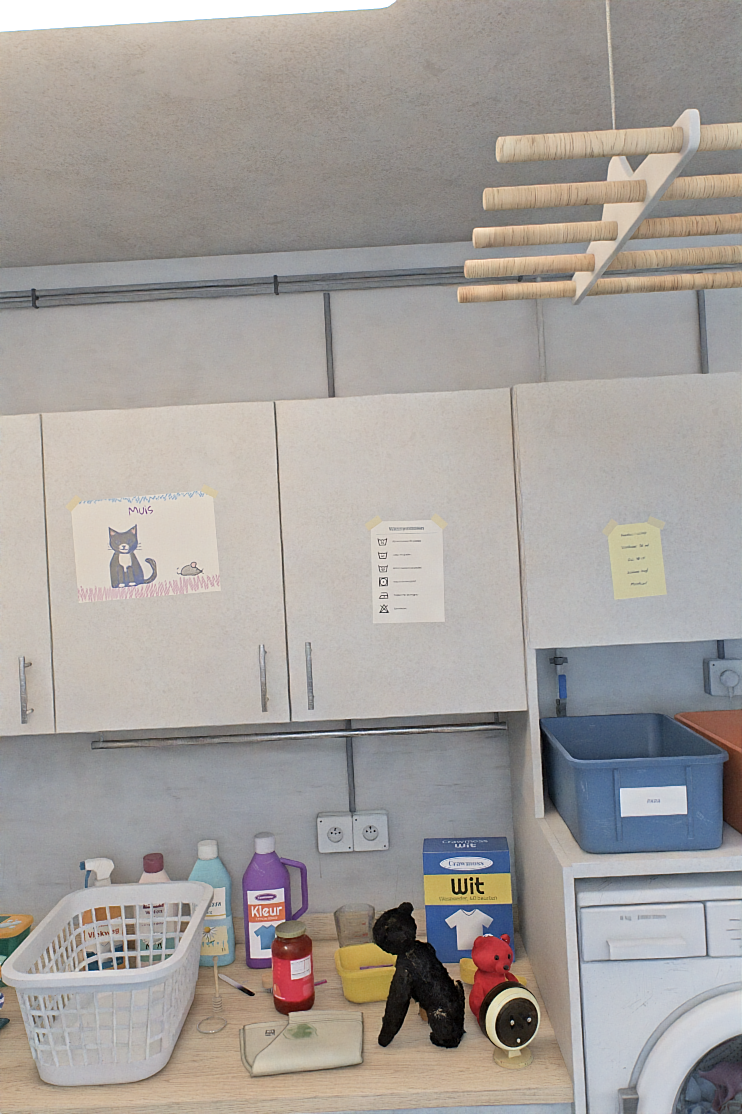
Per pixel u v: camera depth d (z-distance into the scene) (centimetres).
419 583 181.4
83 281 219.1
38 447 183.1
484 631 181.1
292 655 181.7
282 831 216.6
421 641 181.3
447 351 217.3
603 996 153.5
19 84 137.3
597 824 155.1
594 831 155.3
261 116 151.0
